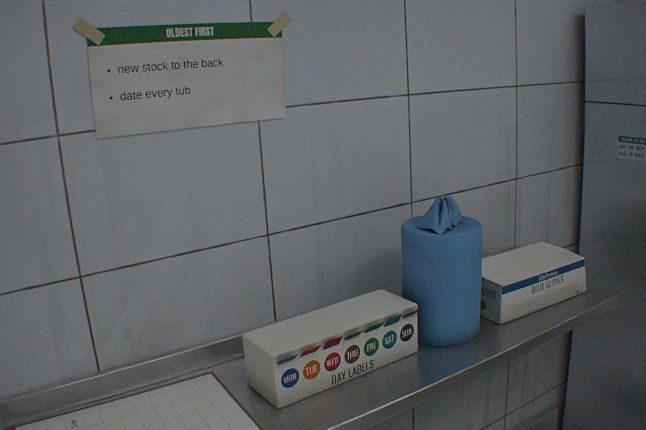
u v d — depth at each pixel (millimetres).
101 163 803
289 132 954
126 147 818
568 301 1090
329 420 778
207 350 929
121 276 848
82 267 814
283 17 907
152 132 833
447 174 1158
